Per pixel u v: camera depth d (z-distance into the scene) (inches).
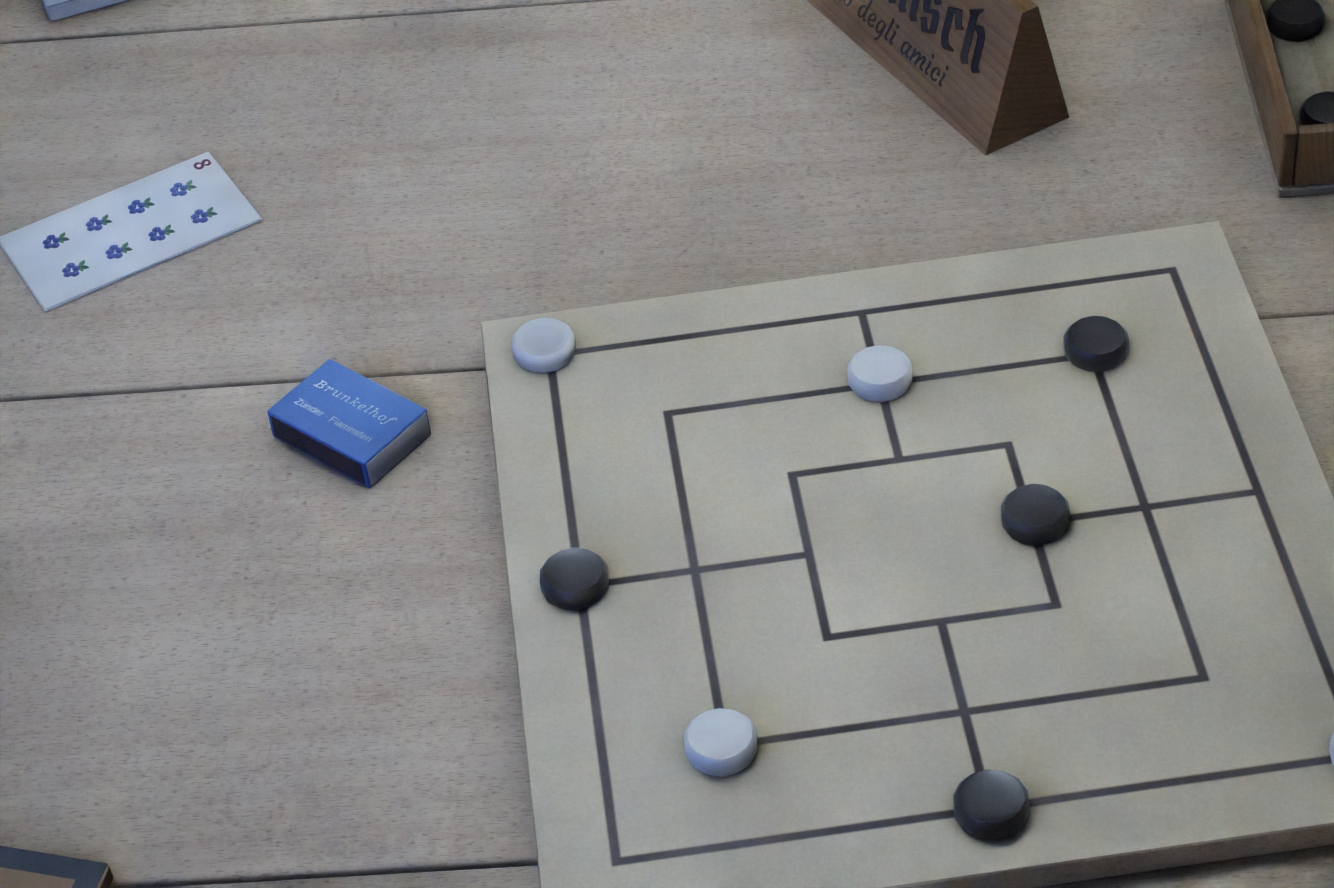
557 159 46.52
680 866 35.19
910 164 45.71
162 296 44.75
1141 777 35.65
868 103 46.97
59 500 41.53
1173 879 35.06
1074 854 34.86
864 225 44.69
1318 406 40.92
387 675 38.52
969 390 41.04
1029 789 35.65
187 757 37.73
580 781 36.30
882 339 41.99
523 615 38.49
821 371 41.58
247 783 37.33
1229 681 36.68
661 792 36.07
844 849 35.19
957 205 44.87
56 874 36.06
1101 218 44.36
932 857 34.99
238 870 36.28
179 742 37.94
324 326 43.92
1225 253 42.80
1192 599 37.76
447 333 43.58
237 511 41.07
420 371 43.06
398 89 48.26
